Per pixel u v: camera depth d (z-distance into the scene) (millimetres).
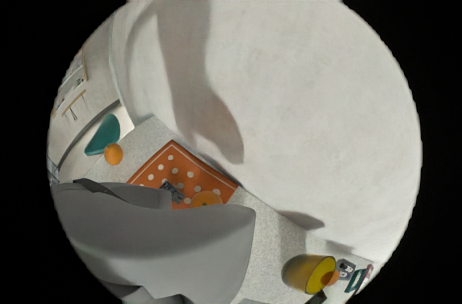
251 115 105
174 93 153
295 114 79
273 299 77
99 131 408
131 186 58
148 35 82
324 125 68
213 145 181
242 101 100
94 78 535
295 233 176
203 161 228
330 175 87
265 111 93
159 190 85
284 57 54
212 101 121
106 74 748
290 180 128
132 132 223
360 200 70
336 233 129
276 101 81
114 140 473
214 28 57
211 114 137
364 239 77
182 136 238
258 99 90
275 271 125
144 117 396
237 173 194
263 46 55
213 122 145
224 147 167
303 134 85
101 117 1134
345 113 51
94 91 699
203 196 144
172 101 171
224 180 212
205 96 122
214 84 103
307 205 136
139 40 97
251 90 87
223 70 87
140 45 108
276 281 109
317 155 87
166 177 188
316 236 174
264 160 134
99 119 1097
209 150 201
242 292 92
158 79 153
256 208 196
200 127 171
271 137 107
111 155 138
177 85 136
